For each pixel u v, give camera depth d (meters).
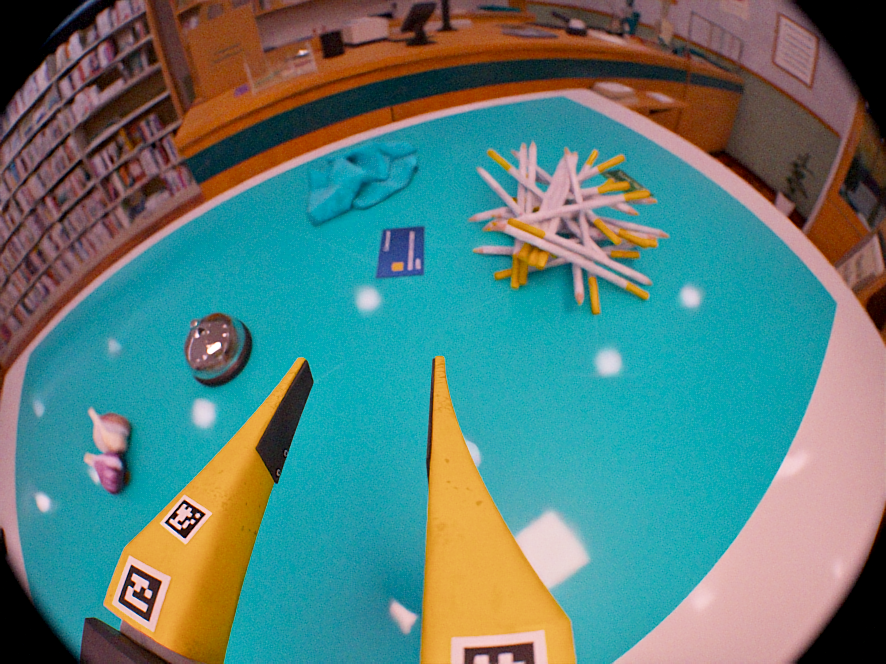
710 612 0.162
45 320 1.762
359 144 0.609
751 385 0.279
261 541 0.239
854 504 0.147
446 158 0.546
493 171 0.513
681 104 1.287
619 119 0.666
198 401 0.319
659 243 0.406
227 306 0.393
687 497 0.231
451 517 0.077
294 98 0.806
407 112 1.019
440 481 0.088
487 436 0.286
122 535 0.223
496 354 0.330
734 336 0.316
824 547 0.141
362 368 0.331
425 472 0.272
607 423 0.281
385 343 0.345
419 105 1.017
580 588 0.205
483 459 0.275
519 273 0.365
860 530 0.117
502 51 0.964
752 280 0.362
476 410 0.300
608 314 0.346
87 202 1.682
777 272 0.369
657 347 0.319
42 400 0.323
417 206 0.469
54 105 0.903
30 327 1.752
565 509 0.244
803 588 0.126
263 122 0.807
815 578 0.124
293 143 0.913
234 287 0.411
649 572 0.201
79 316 0.430
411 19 0.829
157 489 0.260
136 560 0.053
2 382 1.390
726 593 0.167
